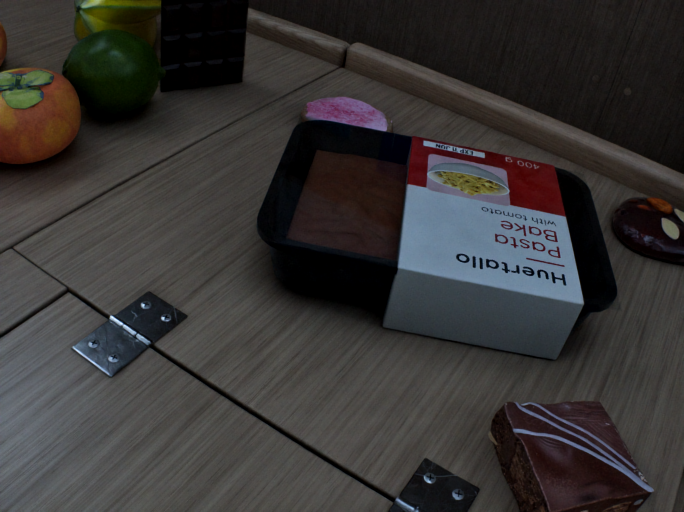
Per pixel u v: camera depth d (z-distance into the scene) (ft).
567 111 3.327
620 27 2.983
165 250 1.249
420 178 1.300
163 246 1.257
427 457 0.977
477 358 1.148
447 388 1.087
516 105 1.799
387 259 1.100
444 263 1.107
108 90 1.487
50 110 1.318
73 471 0.871
